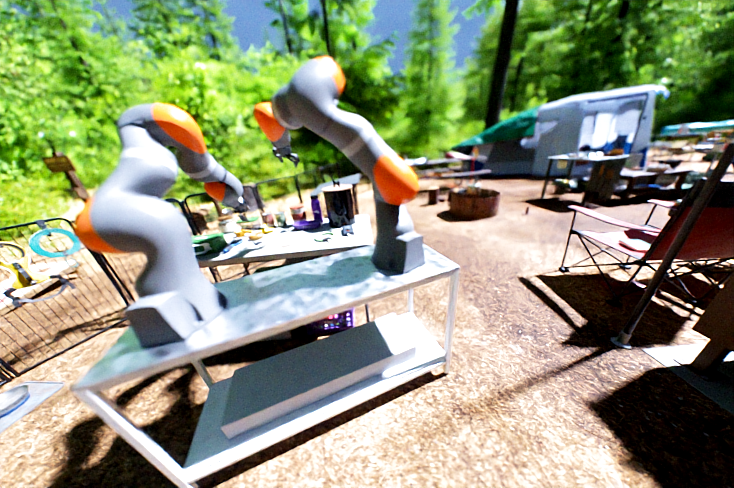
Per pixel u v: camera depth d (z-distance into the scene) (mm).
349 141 710
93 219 548
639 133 5091
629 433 904
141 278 632
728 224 1110
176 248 643
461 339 1409
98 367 604
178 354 618
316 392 976
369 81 8586
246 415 886
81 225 554
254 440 887
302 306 761
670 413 951
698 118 10939
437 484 824
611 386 1072
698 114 10907
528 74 13643
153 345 654
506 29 8633
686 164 5664
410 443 945
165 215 615
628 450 858
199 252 1245
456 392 1117
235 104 7027
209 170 961
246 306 792
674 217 1163
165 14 11468
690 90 10967
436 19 10109
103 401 596
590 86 12597
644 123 5016
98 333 1792
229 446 876
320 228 1532
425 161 5504
